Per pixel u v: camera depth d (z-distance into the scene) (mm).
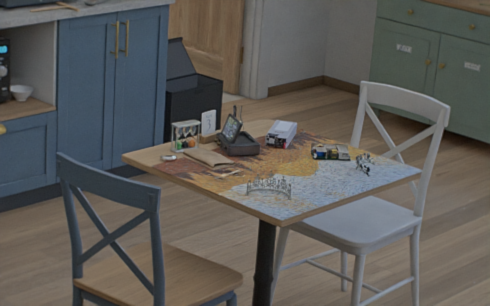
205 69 7315
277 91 7259
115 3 5244
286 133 4030
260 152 3940
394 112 6737
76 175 3347
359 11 7274
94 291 3529
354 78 7407
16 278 4583
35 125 5116
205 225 5222
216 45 7213
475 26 6254
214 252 4951
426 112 4262
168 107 6154
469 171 6166
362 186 3699
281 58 7217
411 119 6982
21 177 5151
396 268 4928
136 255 3773
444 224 5435
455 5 6310
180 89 6446
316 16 7352
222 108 6922
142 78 5520
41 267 4693
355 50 7357
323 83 7574
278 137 3988
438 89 6497
